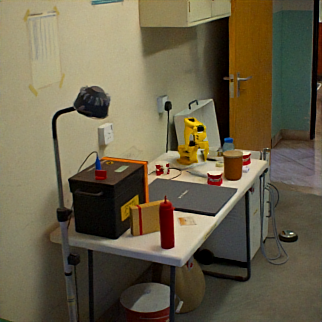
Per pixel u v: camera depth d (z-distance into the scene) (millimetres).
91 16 2593
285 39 5809
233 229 3477
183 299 3056
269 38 4328
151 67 3193
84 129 2634
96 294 2873
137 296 2777
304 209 4340
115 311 3049
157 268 3090
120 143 2955
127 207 2387
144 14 2984
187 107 3715
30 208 2321
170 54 3403
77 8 2485
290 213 4282
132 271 3217
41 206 2388
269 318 3020
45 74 2326
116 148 2922
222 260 3647
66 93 2476
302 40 5740
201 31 3812
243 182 2887
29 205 2314
